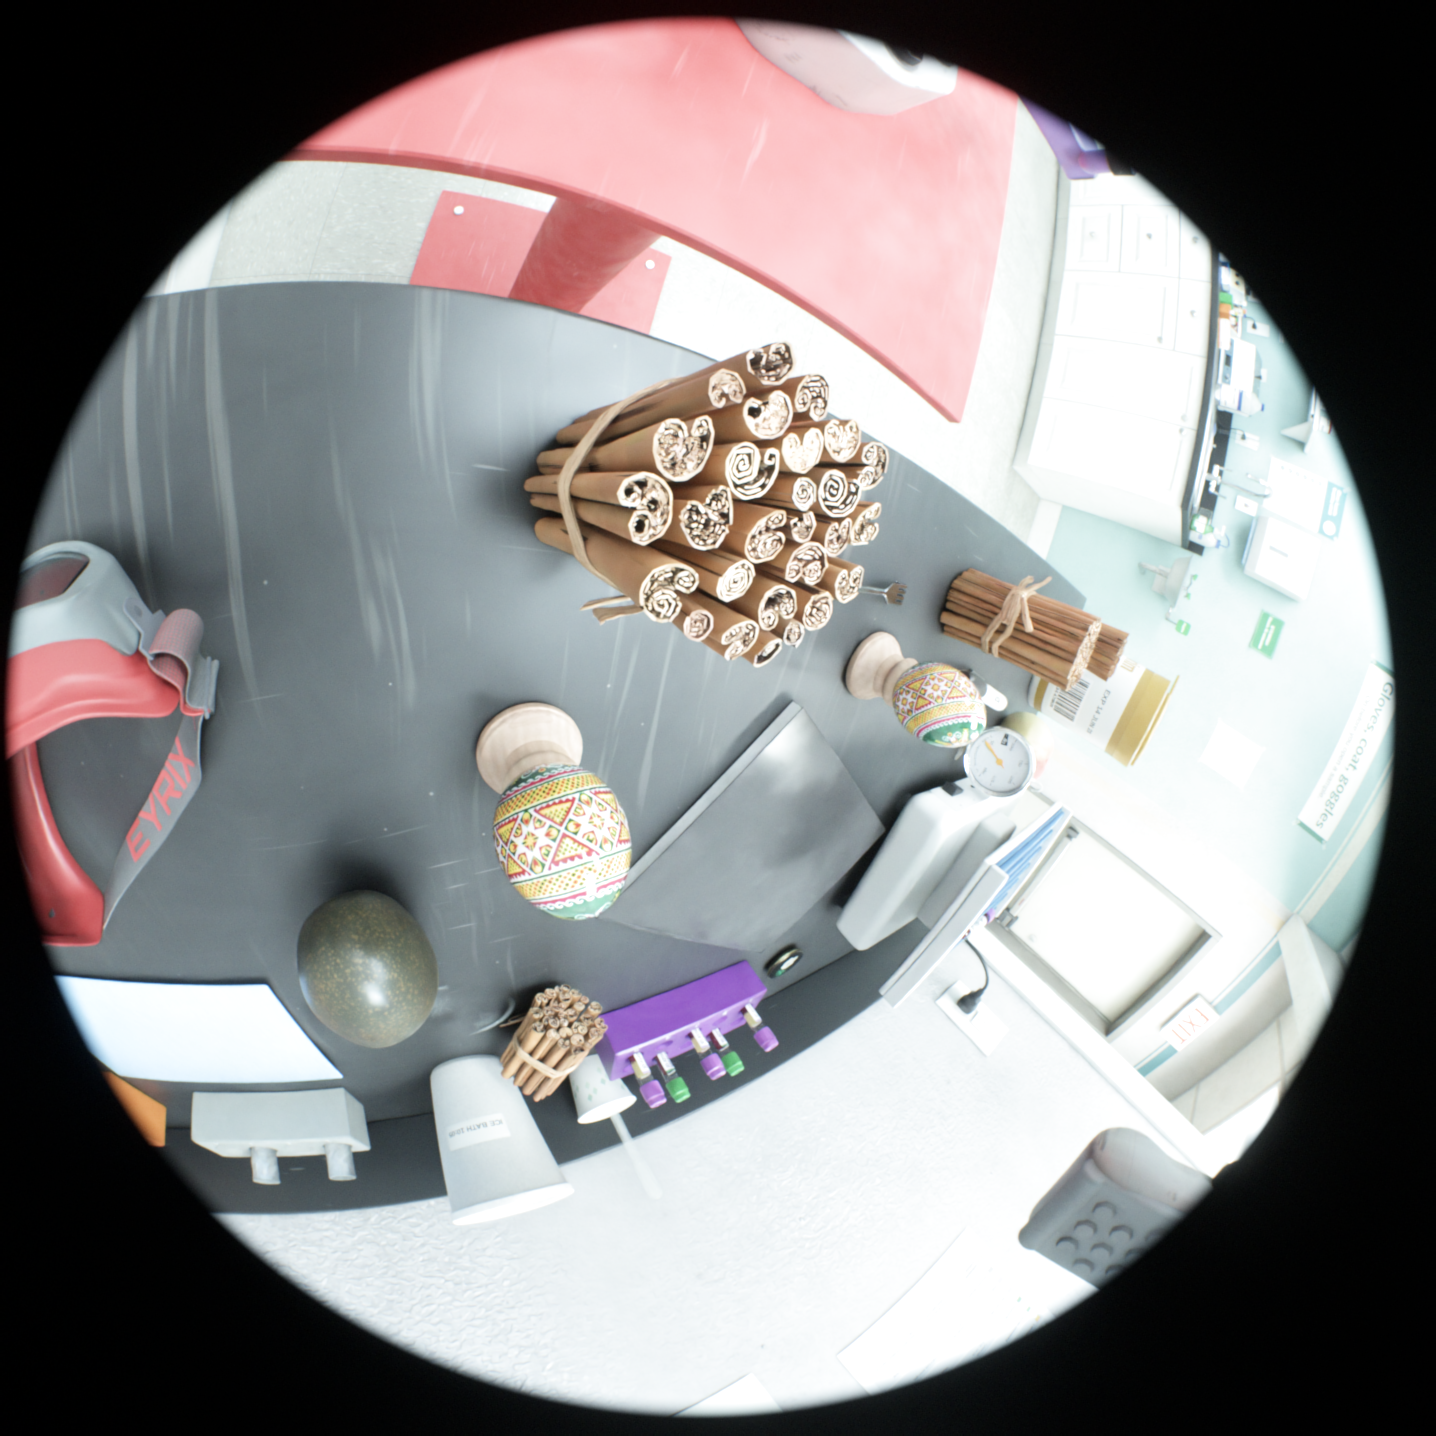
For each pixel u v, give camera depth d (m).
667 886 0.259
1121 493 1.266
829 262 0.158
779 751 0.247
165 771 0.093
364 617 0.121
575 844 0.116
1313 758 0.829
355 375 0.084
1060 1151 0.317
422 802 0.163
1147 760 1.619
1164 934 1.514
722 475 0.059
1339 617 0.670
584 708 0.182
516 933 0.229
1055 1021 0.514
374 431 0.096
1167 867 1.483
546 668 0.165
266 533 0.091
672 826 0.247
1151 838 1.578
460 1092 0.241
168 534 0.070
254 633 0.101
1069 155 0.085
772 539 0.070
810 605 0.079
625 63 0.062
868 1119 0.394
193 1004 0.122
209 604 0.087
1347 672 0.658
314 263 0.389
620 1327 0.162
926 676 0.216
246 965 0.141
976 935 0.688
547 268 0.380
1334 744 0.729
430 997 0.140
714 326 0.860
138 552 0.065
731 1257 0.241
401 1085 0.254
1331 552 0.653
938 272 0.183
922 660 0.300
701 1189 0.306
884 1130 0.380
